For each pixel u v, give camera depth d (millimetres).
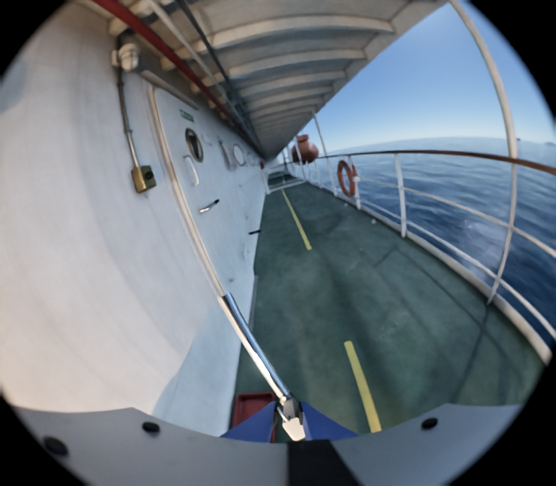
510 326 397
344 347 1061
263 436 57
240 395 887
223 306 213
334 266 1981
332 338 1167
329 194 5086
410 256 1631
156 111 873
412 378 645
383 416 531
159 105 879
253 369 1102
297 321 1433
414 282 1307
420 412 437
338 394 767
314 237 2819
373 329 1098
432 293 1106
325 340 1172
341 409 672
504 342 365
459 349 601
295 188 7665
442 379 522
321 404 742
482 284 793
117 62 469
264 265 2480
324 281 1804
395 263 1639
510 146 321
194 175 1270
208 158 1667
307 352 1126
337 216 3341
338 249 2281
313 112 3870
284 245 2875
